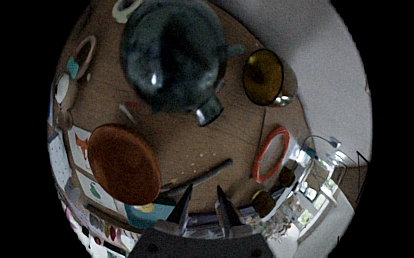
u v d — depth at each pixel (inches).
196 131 6.52
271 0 2.34
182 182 7.41
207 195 8.93
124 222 6.65
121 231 5.74
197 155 7.09
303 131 15.83
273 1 2.33
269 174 11.92
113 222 5.39
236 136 7.80
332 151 15.33
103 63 2.99
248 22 5.16
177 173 6.99
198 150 7.00
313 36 2.35
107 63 3.15
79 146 3.07
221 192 5.16
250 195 12.36
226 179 9.05
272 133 9.10
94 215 3.72
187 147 6.64
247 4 3.55
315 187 92.05
